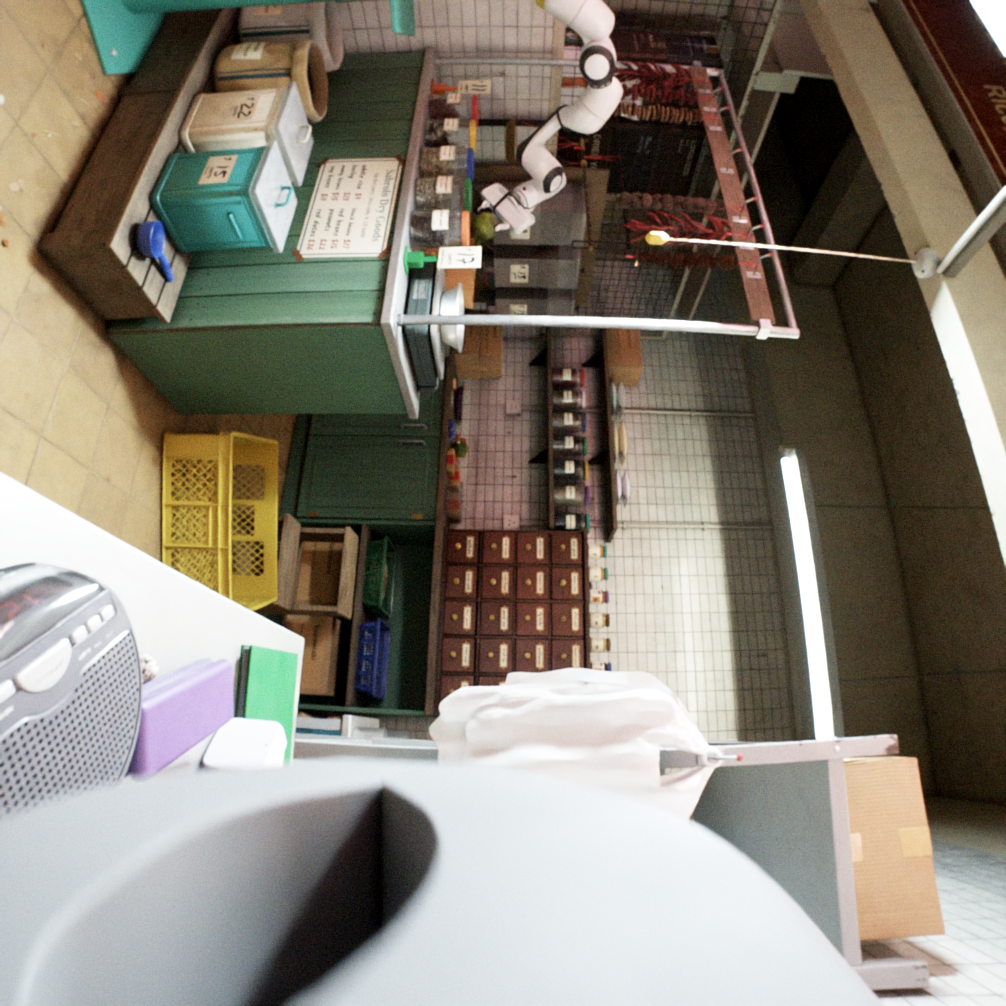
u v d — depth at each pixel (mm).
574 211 2707
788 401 3559
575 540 2923
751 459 3409
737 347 3705
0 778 243
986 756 2388
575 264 2980
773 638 3021
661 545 3215
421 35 1968
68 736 288
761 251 4028
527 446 3435
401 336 1653
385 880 65
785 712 2876
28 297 1242
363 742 1496
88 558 384
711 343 3714
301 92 1620
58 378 1360
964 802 2416
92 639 315
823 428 3491
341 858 62
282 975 52
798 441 3456
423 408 3100
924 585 2934
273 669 689
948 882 1252
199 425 2104
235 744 549
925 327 2925
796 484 2463
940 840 1699
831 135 3774
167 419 1885
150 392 1777
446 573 2861
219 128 1459
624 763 815
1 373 1177
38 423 1297
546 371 3476
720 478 3363
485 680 2675
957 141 1345
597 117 1711
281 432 2921
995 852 1497
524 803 57
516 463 3395
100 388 1529
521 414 3512
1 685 248
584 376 3612
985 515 2494
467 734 844
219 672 514
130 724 345
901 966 752
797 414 3525
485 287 3217
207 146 1493
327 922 58
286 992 52
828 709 2097
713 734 2843
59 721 282
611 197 4205
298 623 2730
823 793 874
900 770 918
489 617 2756
